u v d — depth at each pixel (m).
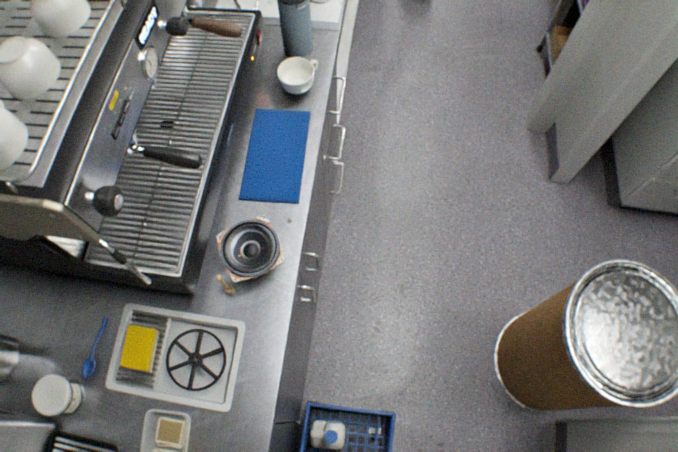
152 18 0.760
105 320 0.965
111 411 0.900
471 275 1.947
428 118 2.245
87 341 0.955
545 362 1.363
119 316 0.977
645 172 1.762
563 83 1.876
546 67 2.382
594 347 1.187
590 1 1.559
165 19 0.813
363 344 1.842
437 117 2.248
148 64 0.778
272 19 1.301
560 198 2.083
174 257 0.898
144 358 0.916
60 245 0.816
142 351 0.921
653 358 1.171
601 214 2.053
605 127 1.688
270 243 0.965
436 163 2.150
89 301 0.989
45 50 0.640
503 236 2.013
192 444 0.879
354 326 1.869
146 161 1.007
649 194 1.815
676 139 1.565
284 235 1.048
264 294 0.997
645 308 1.226
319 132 1.150
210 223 0.996
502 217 2.047
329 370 1.803
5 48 0.616
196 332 1.000
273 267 0.947
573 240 2.004
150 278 0.885
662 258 1.969
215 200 1.011
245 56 1.094
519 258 1.974
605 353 1.181
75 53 0.685
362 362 1.815
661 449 1.068
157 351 0.951
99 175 0.680
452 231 2.022
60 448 0.865
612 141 2.069
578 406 1.386
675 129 1.574
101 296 0.993
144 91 0.783
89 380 0.923
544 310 1.446
